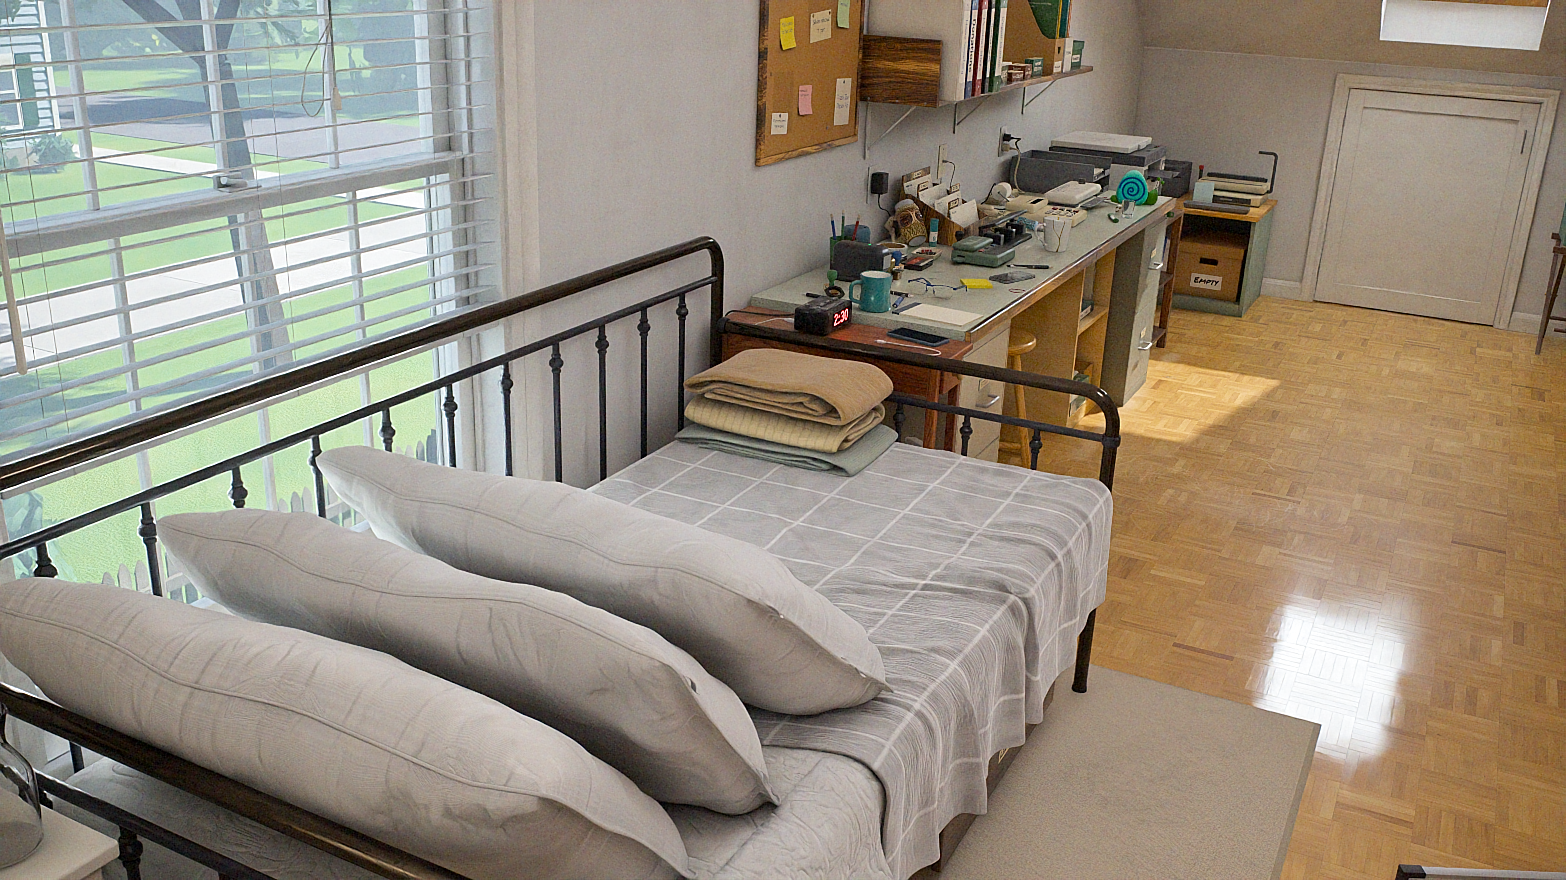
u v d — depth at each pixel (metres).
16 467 1.774
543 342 2.769
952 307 3.596
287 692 1.493
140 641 1.572
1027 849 2.660
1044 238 4.316
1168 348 6.090
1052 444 4.857
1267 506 4.379
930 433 3.281
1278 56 6.760
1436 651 3.493
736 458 3.048
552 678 1.617
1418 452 4.913
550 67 2.711
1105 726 3.093
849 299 3.637
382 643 1.735
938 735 2.125
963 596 2.435
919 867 2.135
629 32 2.930
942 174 4.767
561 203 2.830
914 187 4.420
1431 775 2.956
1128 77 6.881
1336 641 3.527
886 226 4.342
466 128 2.620
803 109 3.692
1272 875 2.609
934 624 2.335
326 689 1.481
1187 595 3.752
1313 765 2.979
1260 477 4.621
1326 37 6.516
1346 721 3.156
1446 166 6.564
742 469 2.985
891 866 2.015
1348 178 6.777
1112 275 5.136
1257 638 3.528
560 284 2.784
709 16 3.207
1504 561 4.037
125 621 1.591
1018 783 2.870
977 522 2.755
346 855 1.418
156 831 1.597
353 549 1.766
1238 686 3.292
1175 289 6.825
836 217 4.059
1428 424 5.217
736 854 1.733
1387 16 6.360
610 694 1.583
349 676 1.490
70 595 1.627
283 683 1.501
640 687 1.550
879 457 3.081
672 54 3.097
